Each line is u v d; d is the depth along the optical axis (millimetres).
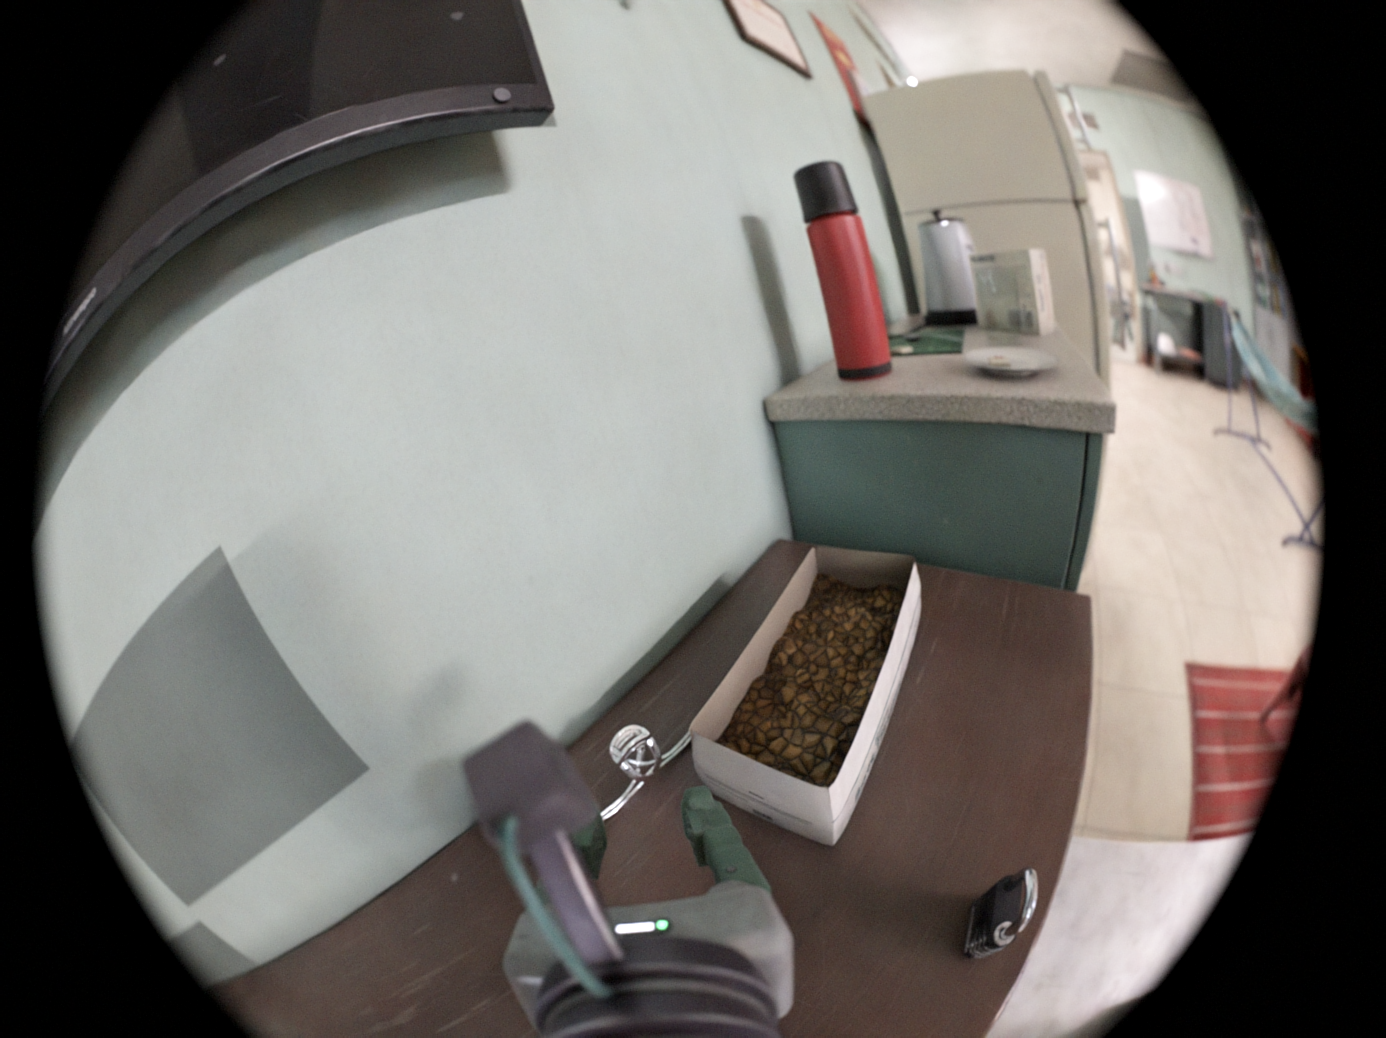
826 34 662
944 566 435
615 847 251
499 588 306
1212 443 754
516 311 288
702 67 376
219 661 139
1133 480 1026
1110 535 910
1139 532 823
